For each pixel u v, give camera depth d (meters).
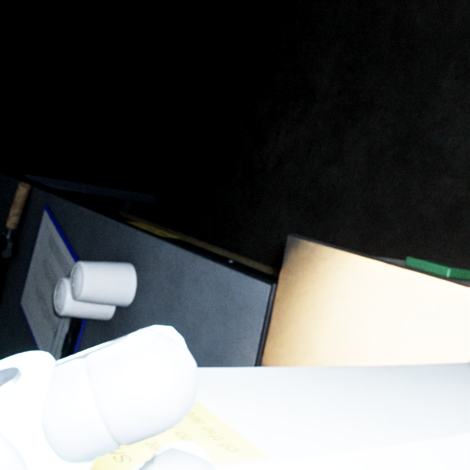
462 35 1.396
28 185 1.293
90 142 3.187
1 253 1.313
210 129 2.242
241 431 0.216
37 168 3.886
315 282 0.559
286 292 0.590
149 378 0.064
